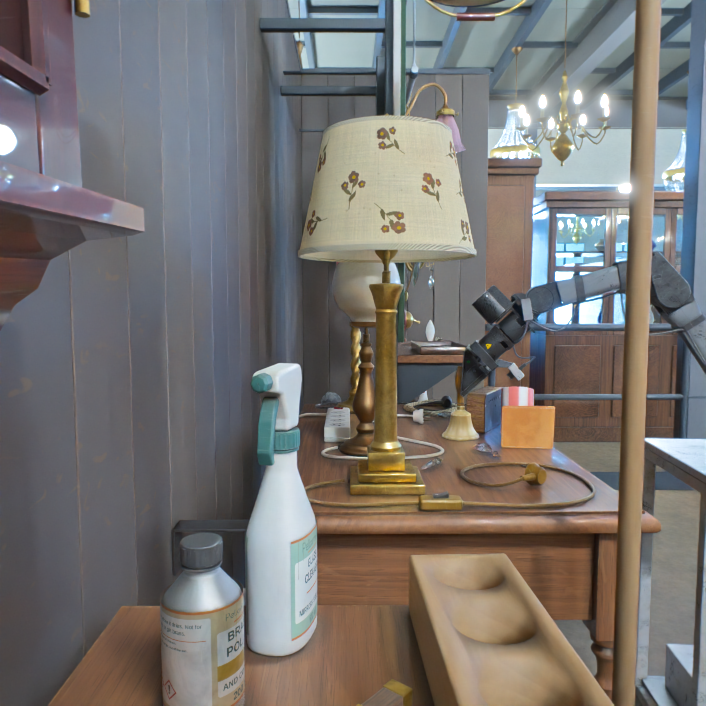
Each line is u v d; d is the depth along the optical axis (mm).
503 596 534
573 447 4678
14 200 162
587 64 5193
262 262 1855
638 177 720
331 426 1315
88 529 608
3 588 458
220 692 454
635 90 718
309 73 2449
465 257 1013
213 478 1175
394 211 846
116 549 681
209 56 1145
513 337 1304
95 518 625
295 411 576
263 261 1877
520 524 862
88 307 609
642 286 727
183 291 961
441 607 515
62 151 228
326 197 891
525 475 979
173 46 908
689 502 3383
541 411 1255
